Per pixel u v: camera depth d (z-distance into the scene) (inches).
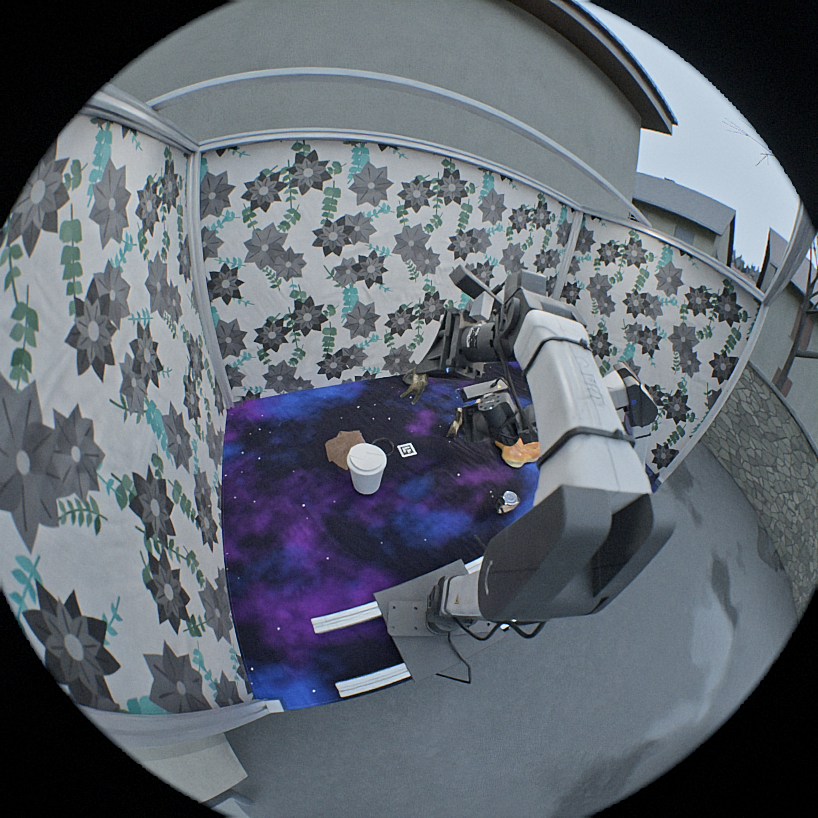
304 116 16.88
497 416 22.12
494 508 26.14
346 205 23.79
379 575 19.93
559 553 4.10
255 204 19.65
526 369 9.15
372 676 12.61
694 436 24.04
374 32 8.93
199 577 12.63
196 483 17.51
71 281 3.94
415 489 27.09
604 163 32.65
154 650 4.75
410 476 28.27
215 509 20.13
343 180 21.69
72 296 4.26
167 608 7.61
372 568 20.33
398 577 19.98
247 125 14.74
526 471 30.33
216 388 28.24
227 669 9.40
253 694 9.93
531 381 8.89
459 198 27.43
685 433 26.14
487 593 6.20
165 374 14.82
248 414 31.92
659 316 27.28
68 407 4.63
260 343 29.97
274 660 12.76
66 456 4.20
